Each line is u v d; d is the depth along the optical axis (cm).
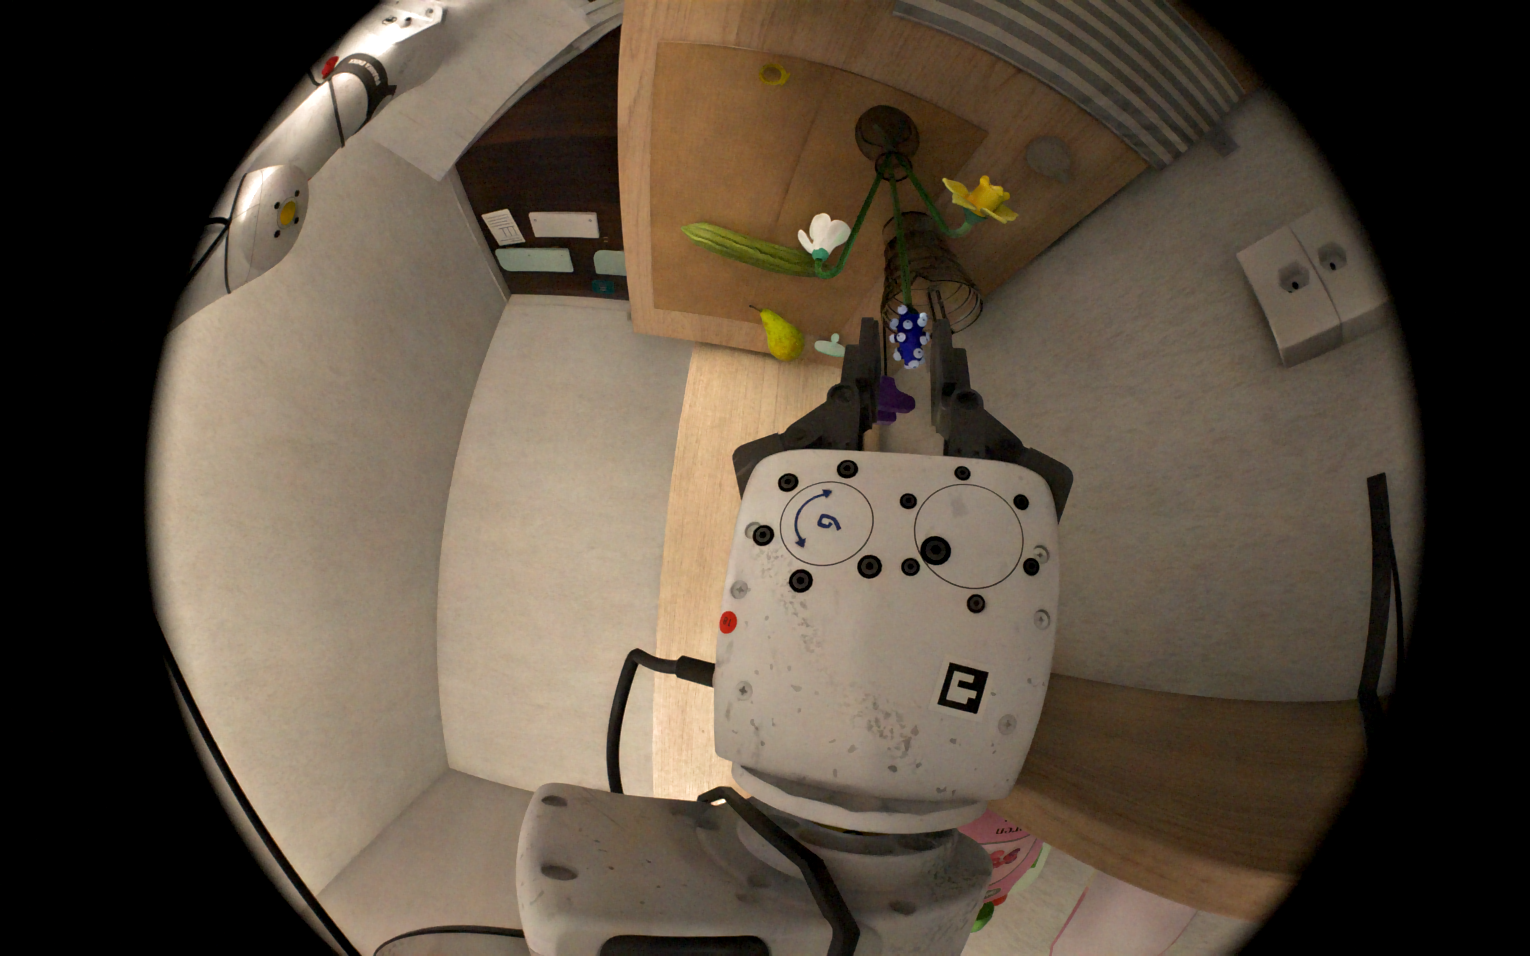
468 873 56.7
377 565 86.1
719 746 9.0
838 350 61.2
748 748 8.6
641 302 53.8
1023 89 15.8
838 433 13.3
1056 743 16.0
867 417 15.0
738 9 12.6
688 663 11.9
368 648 75.8
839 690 8.6
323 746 38.9
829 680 8.8
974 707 7.7
